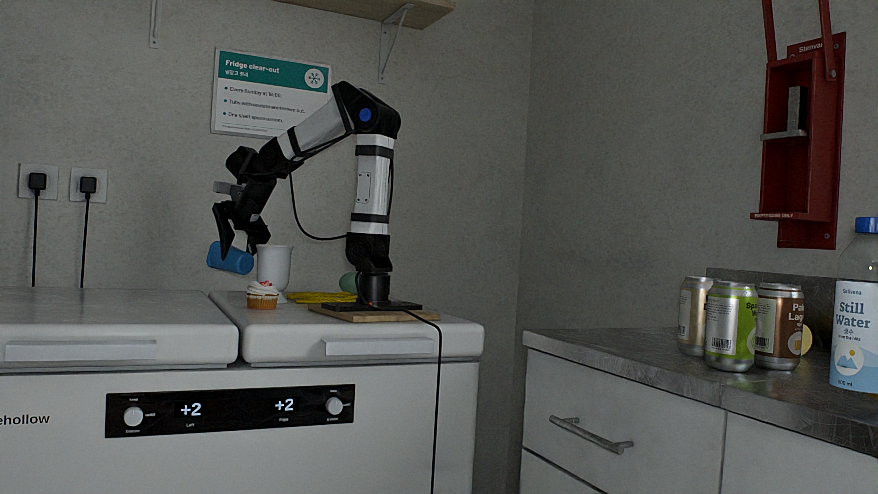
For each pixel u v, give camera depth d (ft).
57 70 5.020
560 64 6.401
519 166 6.879
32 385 3.034
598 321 5.705
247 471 3.487
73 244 5.115
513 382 6.903
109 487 3.193
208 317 3.646
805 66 3.869
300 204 5.894
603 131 5.764
